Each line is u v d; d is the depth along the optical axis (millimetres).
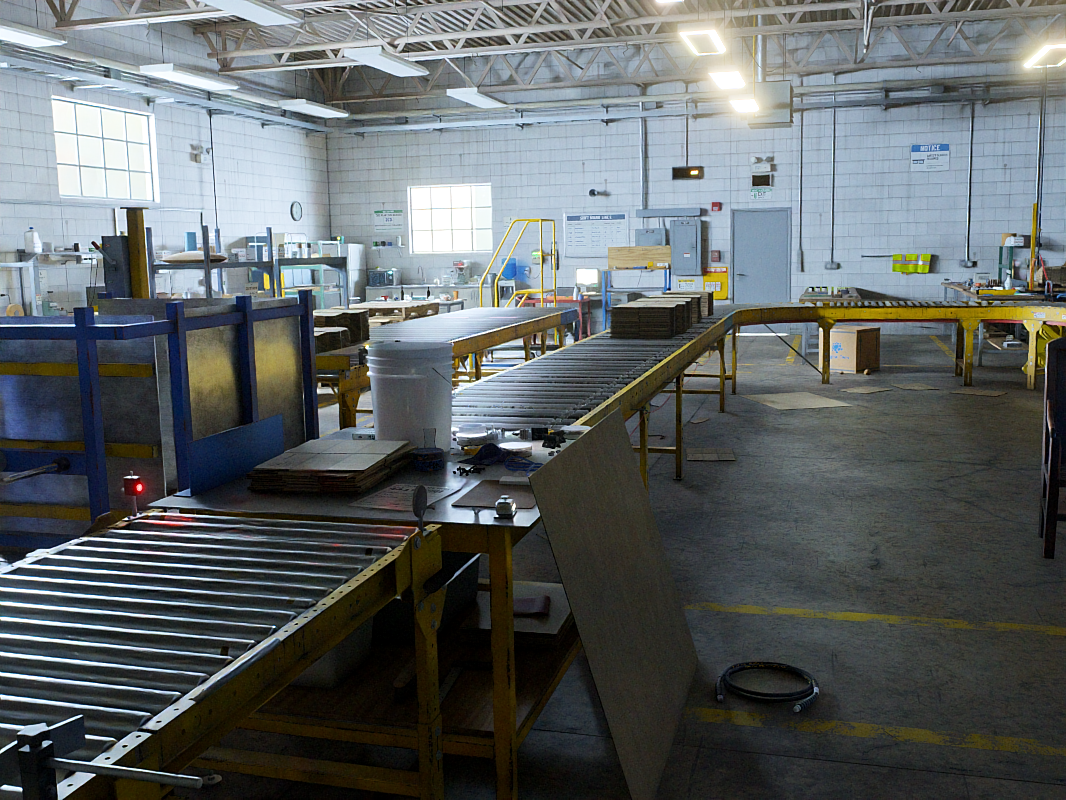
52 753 1341
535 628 3440
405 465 3398
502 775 2795
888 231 16999
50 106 12571
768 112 15025
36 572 2345
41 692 1706
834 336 12466
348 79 19147
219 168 16077
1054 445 4992
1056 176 16216
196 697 1643
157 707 1645
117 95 13749
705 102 17421
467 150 18726
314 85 18844
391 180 19197
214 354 5157
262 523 2728
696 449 7925
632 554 3457
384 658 3364
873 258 17120
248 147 16863
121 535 2638
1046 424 5348
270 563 2360
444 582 2557
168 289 14896
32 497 5115
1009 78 15887
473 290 18455
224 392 5249
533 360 6514
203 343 5065
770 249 17550
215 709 1753
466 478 3187
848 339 12326
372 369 3537
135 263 6395
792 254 17459
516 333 9785
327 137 19419
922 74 16529
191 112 15346
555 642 3393
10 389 5059
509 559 2728
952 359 13540
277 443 3478
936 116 16561
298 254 10813
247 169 16847
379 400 3530
